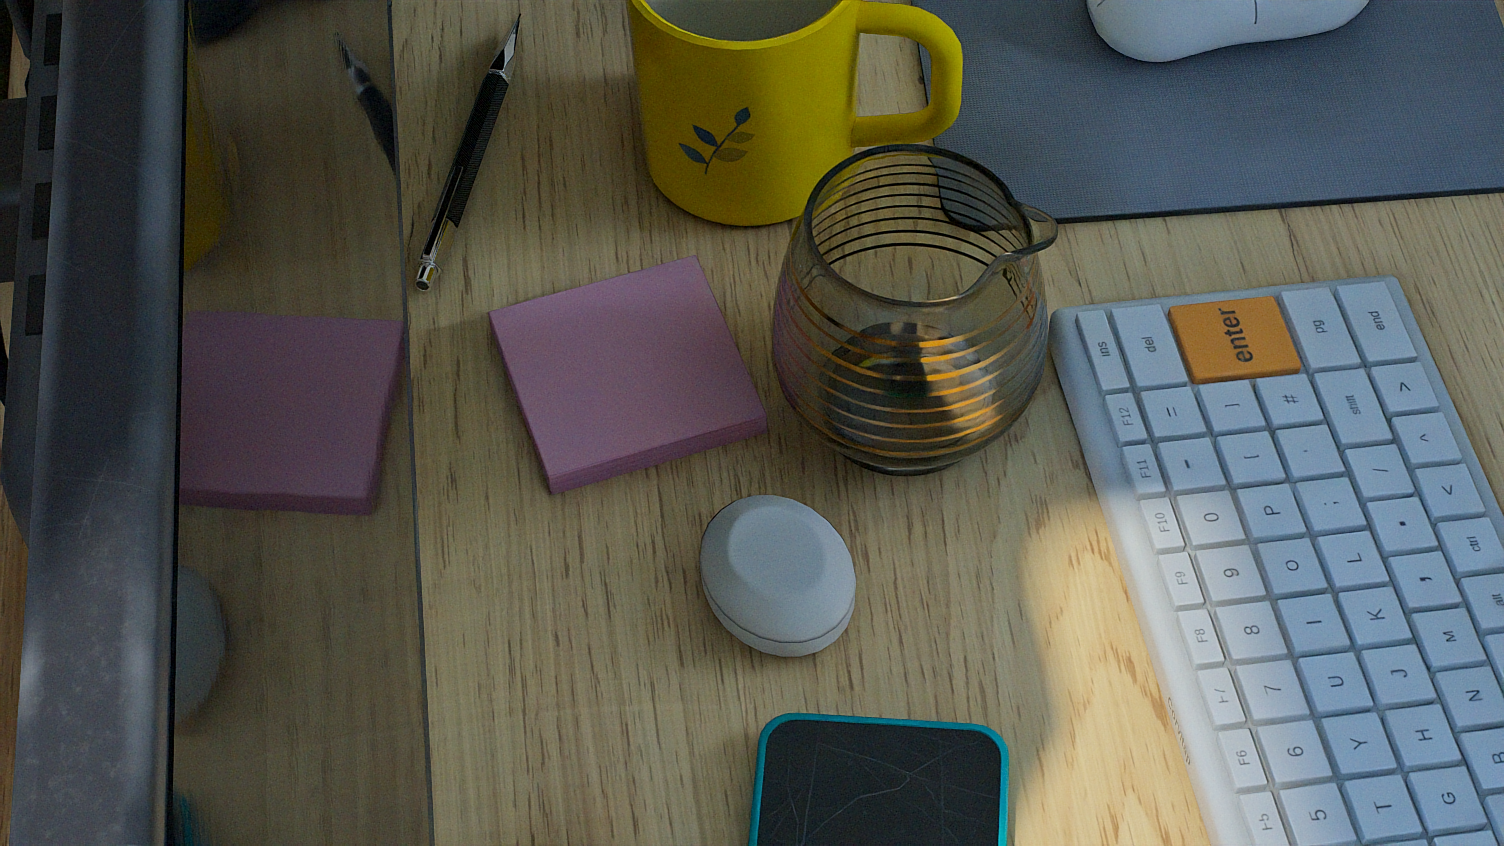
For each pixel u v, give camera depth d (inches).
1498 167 35.25
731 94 32.83
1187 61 36.69
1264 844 28.05
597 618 31.20
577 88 36.89
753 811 29.03
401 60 37.34
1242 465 31.39
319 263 19.02
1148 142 35.72
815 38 32.40
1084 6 37.45
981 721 30.16
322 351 18.54
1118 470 31.44
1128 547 30.82
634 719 30.29
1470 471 31.74
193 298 12.94
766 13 35.67
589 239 35.06
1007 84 36.50
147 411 11.81
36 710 10.80
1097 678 30.48
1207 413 31.93
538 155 36.08
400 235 27.66
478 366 33.71
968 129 35.96
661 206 35.41
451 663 30.85
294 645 15.24
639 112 34.90
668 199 35.49
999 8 37.47
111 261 12.36
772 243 34.93
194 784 11.42
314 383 17.81
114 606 11.11
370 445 21.34
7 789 29.93
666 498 32.30
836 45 32.89
